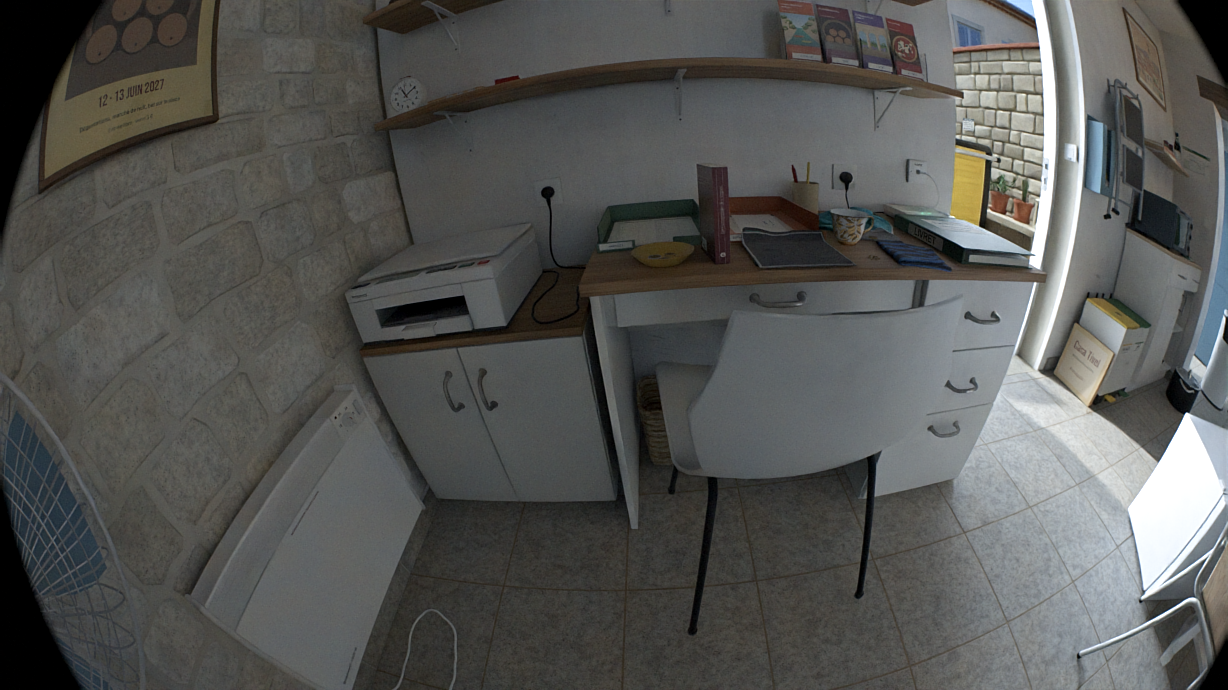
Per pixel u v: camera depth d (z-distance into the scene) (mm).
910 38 716
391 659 723
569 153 1060
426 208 1133
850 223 736
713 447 545
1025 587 642
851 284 726
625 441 980
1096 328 1080
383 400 962
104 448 181
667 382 891
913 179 1028
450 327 855
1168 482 408
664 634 815
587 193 1125
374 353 883
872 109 939
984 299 702
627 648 790
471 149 1036
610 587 943
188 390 386
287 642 407
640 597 911
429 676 700
